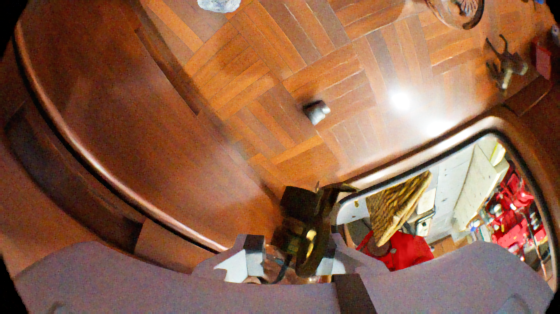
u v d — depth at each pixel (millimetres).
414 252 1003
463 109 269
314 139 344
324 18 193
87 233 74
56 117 61
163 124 183
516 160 190
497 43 141
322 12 188
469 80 220
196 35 204
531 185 135
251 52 229
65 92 67
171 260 158
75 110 79
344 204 457
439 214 2071
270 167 402
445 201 1778
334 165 397
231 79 258
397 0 159
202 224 200
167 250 159
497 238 940
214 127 314
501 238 827
